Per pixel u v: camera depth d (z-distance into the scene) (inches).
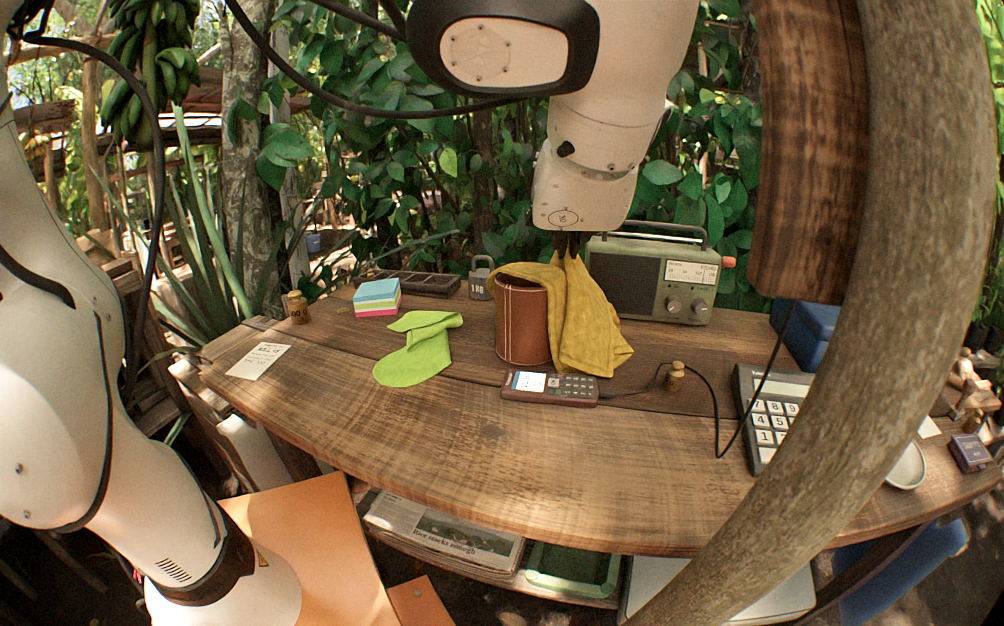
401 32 6.46
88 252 24.17
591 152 8.81
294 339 19.89
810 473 2.82
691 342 18.21
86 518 2.06
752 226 44.33
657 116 7.62
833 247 3.07
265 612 7.04
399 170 50.10
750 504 3.98
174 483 5.76
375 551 31.82
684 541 7.43
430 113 10.18
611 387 15.09
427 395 15.10
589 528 8.55
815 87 2.41
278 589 8.34
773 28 2.39
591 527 8.58
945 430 5.17
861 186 2.56
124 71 3.91
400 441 12.37
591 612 24.12
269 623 6.91
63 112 31.75
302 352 18.44
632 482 9.99
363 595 10.00
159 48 13.18
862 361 2.28
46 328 2.30
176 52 12.63
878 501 5.21
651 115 7.47
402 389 15.50
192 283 57.15
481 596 27.08
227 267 42.63
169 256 88.71
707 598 4.15
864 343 2.28
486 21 5.19
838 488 2.34
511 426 13.15
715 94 31.97
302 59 42.36
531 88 6.59
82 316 3.71
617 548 8.16
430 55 6.16
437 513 26.57
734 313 21.33
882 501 5.08
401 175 50.38
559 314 15.93
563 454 11.58
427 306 24.32
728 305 37.77
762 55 2.93
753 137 31.73
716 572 4.15
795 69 2.45
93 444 2.77
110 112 10.33
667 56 5.65
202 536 6.04
